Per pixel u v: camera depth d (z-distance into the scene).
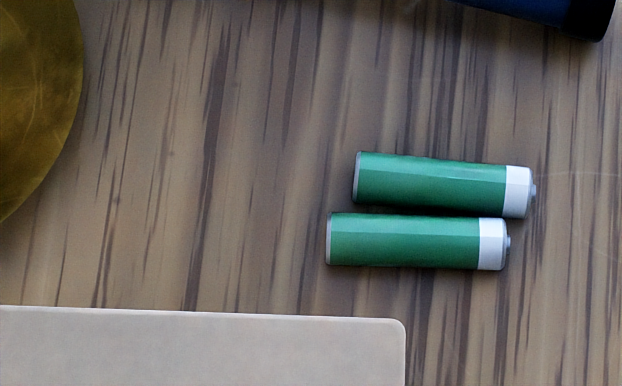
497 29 0.449
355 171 0.422
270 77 0.445
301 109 0.442
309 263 0.428
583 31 0.433
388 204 0.426
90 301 0.426
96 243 0.431
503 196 0.420
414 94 0.443
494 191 0.420
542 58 0.446
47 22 0.442
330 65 0.446
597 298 0.424
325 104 0.443
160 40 0.449
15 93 0.442
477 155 0.437
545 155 0.437
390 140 0.439
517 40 0.448
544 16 0.434
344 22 0.450
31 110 0.439
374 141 0.439
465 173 0.421
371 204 0.433
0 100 0.441
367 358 0.304
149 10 0.452
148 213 0.433
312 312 0.424
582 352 0.420
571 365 0.419
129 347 0.306
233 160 0.438
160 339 0.306
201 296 0.426
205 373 0.304
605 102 0.442
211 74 0.446
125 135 0.441
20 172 0.428
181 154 0.439
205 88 0.445
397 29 0.450
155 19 0.451
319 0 0.453
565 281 0.426
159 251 0.430
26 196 0.421
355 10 0.452
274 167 0.437
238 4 0.453
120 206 0.434
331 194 0.434
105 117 0.442
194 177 0.436
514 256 0.428
